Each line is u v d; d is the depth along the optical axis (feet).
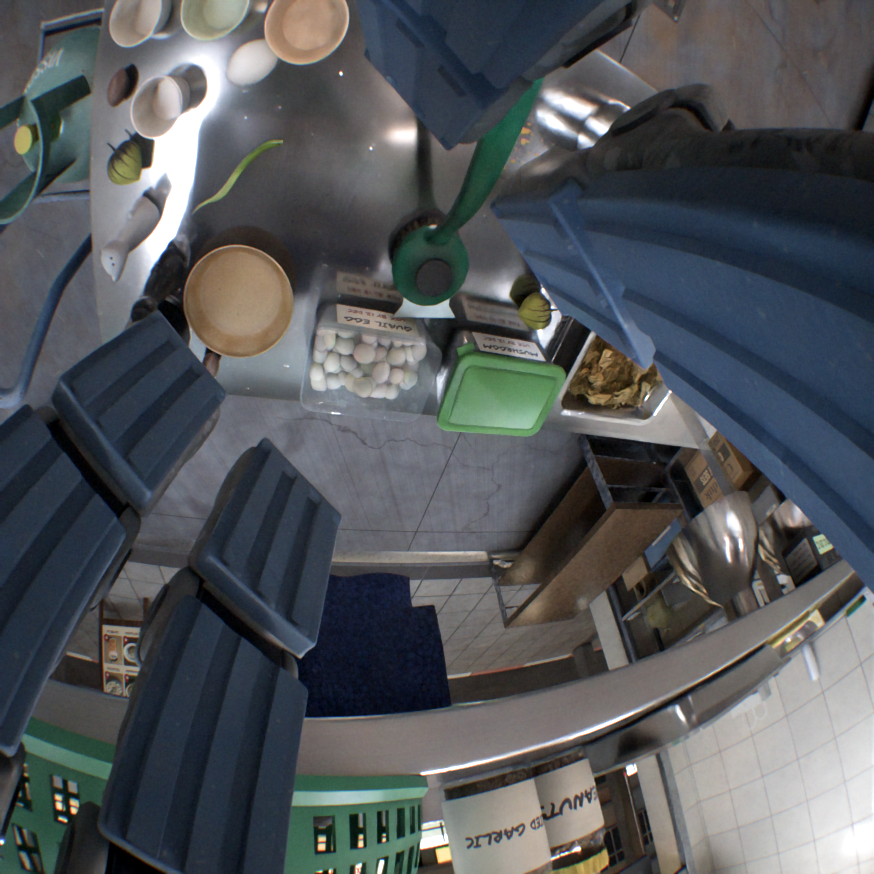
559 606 8.957
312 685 1.229
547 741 0.642
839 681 4.618
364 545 8.494
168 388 0.184
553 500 8.791
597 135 1.363
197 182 1.304
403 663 1.403
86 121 1.491
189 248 1.469
